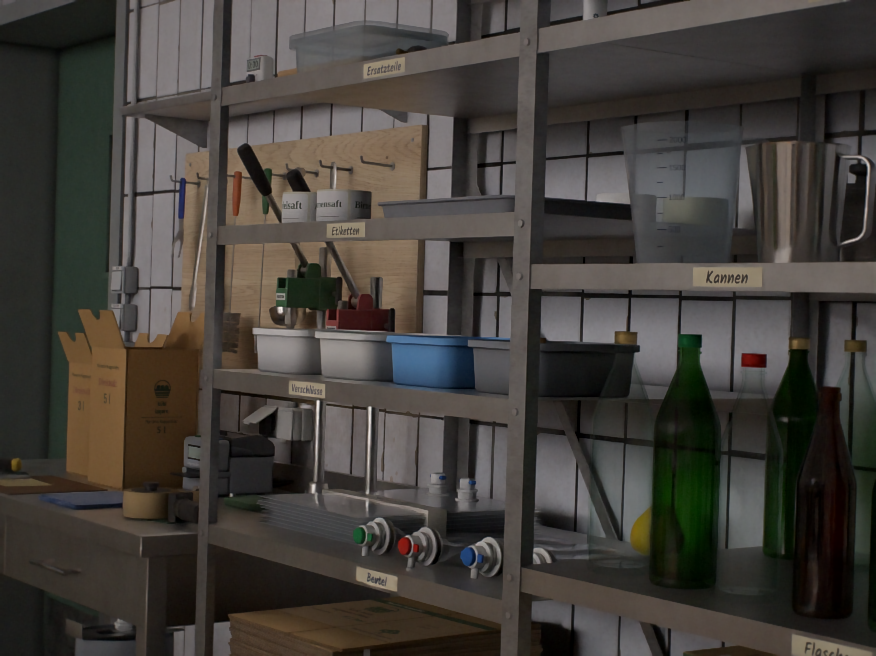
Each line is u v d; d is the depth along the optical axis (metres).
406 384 2.564
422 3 3.458
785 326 2.634
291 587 3.238
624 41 2.299
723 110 2.753
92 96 5.572
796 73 2.547
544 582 2.194
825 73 2.537
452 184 3.268
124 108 4.137
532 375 2.256
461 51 2.365
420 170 3.422
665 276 2.020
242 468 3.639
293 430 3.746
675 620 1.995
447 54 2.392
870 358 2.496
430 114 3.230
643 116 2.909
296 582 3.244
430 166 3.424
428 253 3.422
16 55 5.717
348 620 2.923
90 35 5.484
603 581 2.135
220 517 3.286
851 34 2.187
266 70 3.759
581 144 3.041
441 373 2.499
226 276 4.077
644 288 2.049
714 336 2.759
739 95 2.690
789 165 1.993
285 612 2.982
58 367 5.757
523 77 2.245
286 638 2.806
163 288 4.396
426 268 3.427
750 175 2.063
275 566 3.216
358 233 2.571
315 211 2.913
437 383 2.503
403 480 3.479
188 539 3.049
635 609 2.051
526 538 2.258
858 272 1.781
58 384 5.754
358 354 2.672
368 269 3.569
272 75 3.770
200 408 4.211
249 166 3.432
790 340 2.405
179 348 3.868
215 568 2.990
